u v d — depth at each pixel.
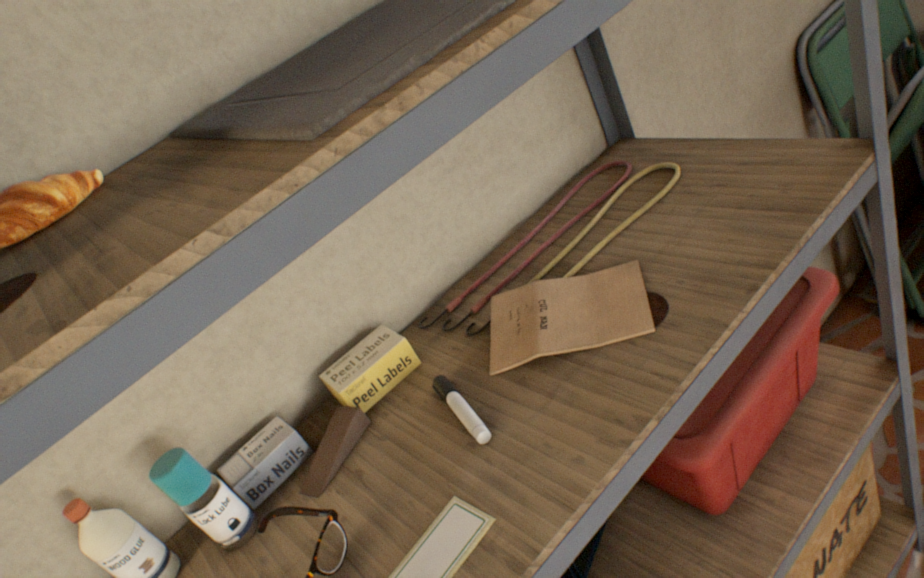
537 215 1.082
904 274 1.651
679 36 1.238
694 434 0.870
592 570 1.005
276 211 0.368
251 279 0.366
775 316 0.976
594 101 1.125
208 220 0.360
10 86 0.640
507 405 0.747
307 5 0.800
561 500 0.610
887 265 0.921
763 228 0.799
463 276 1.032
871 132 0.846
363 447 0.799
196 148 0.574
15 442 0.312
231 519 0.734
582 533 0.605
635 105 1.200
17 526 0.719
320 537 0.644
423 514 0.670
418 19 0.574
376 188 0.403
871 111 0.795
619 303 0.798
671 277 0.802
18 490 0.713
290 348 0.876
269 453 0.795
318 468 0.788
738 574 0.906
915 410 1.545
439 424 0.772
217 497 0.721
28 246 0.547
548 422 0.698
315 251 0.870
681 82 1.268
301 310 0.875
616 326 0.767
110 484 0.769
